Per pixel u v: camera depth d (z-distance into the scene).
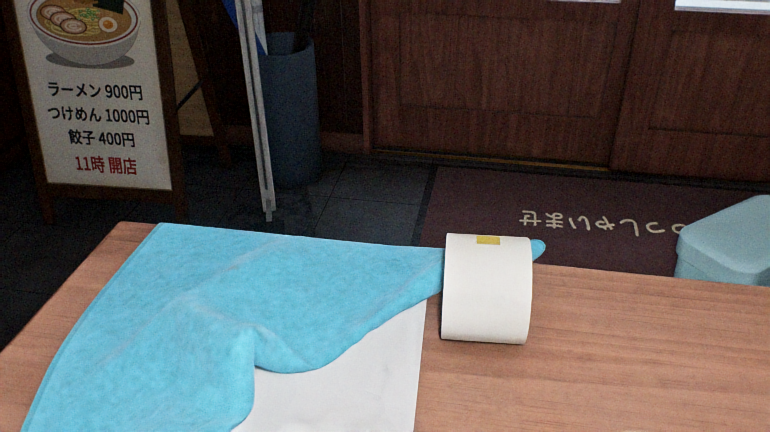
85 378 0.463
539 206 2.120
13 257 1.947
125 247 0.595
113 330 0.504
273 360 0.442
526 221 2.051
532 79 2.239
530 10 2.107
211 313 0.464
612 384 0.457
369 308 0.508
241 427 0.415
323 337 0.488
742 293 0.533
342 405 0.439
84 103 1.913
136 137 1.931
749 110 2.113
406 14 2.198
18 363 0.480
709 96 2.112
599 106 2.247
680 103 2.142
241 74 2.349
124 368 0.463
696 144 2.195
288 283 0.536
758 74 2.047
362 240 1.995
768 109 2.100
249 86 1.873
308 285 0.537
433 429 0.428
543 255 1.910
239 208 2.125
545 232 2.003
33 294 1.808
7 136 2.355
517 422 0.432
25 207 2.169
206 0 2.222
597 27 2.108
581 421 0.432
